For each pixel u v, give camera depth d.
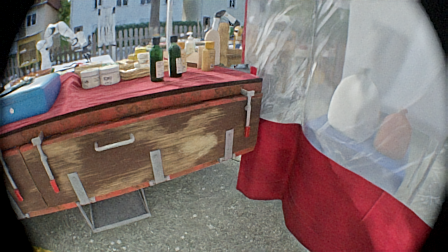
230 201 1.264
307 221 0.871
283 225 1.088
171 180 1.404
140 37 4.520
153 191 1.285
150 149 0.652
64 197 0.504
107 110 0.535
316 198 0.805
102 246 0.823
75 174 0.508
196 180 1.427
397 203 0.496
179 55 0.746
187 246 0.936
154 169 0.686
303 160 0.869
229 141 0.845
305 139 0.849
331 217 0.747
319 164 0.767
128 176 0.637
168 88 0.641
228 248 0.944
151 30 4.604
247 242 0.983
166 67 0.852
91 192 0.567
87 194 0.559
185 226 1.058
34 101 0.399
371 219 0.592
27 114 0.395
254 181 1.163
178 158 0.735
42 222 0.800
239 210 1.197
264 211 1.192
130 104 0.574
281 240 0.990
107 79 0.669
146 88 0.640
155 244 0.918
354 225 0.657
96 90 0.626
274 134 0.990
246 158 1.180
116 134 0.561
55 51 3.291
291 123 0.952
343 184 0.683
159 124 0.637
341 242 0.713
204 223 1.091
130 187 0.681
